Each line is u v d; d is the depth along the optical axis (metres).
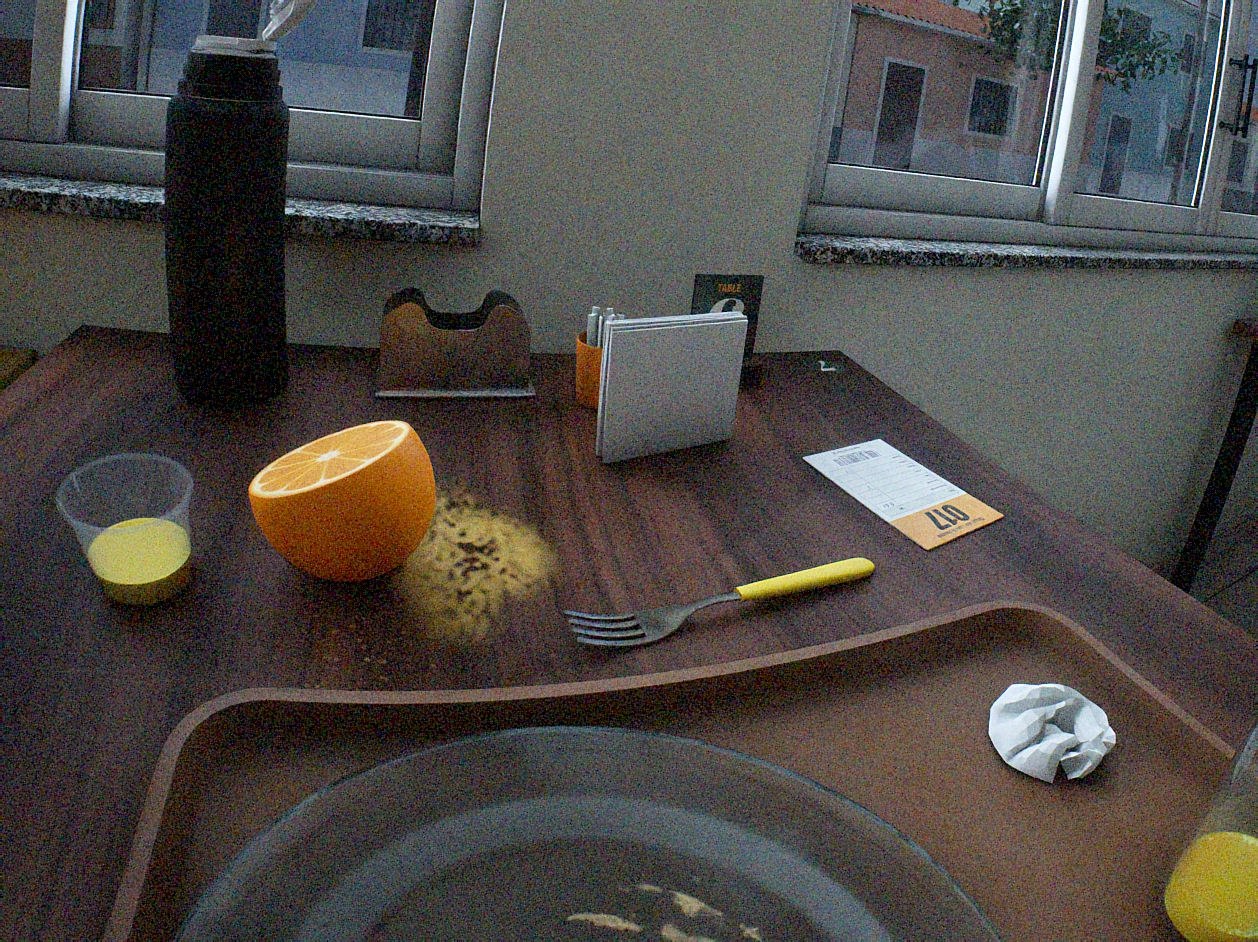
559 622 0.308
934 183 0.999
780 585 0.359
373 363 0.545
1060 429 1.124
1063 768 0.244
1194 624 0.356
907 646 0.314
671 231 0.748
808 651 0.295
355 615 0.269
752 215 0.788
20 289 0.428
